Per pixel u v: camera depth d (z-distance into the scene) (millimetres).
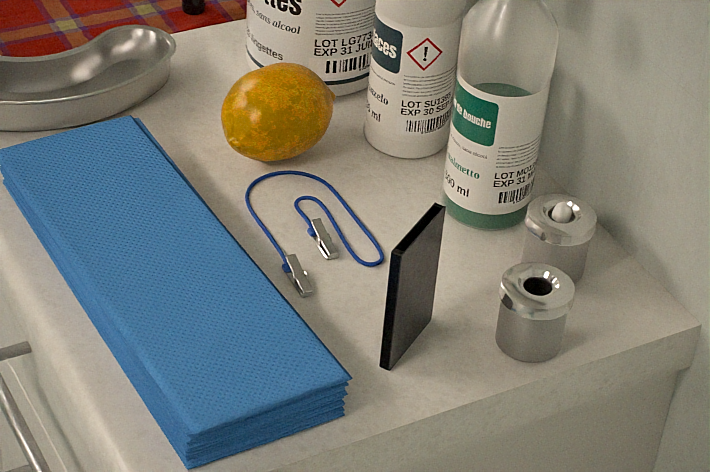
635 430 1198
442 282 1156
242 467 1000
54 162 1182
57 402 1205
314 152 1273
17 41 1369
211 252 1112
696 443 1182
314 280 1148
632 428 1194
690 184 1111
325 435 1027
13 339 1289
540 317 1065
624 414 1178
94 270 1089
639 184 1165
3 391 1192
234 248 1118
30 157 1185
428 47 1208
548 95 1244
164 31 1336
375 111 1260
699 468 1187
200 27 1410
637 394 1171
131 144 1207
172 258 1104
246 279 1092
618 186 1190
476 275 1165
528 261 1158
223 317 1059
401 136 1258
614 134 1178
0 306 1302
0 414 1415
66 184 1162
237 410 992
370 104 1265
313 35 1295
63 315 1100
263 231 1189
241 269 1100
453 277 1162
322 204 1215
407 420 1043
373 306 1130
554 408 1111
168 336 1041
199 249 1113
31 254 1149
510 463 1143
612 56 1156
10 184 1186
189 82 1340
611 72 1162
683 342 1142
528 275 1089
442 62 1223
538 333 1077
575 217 1147
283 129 1215
